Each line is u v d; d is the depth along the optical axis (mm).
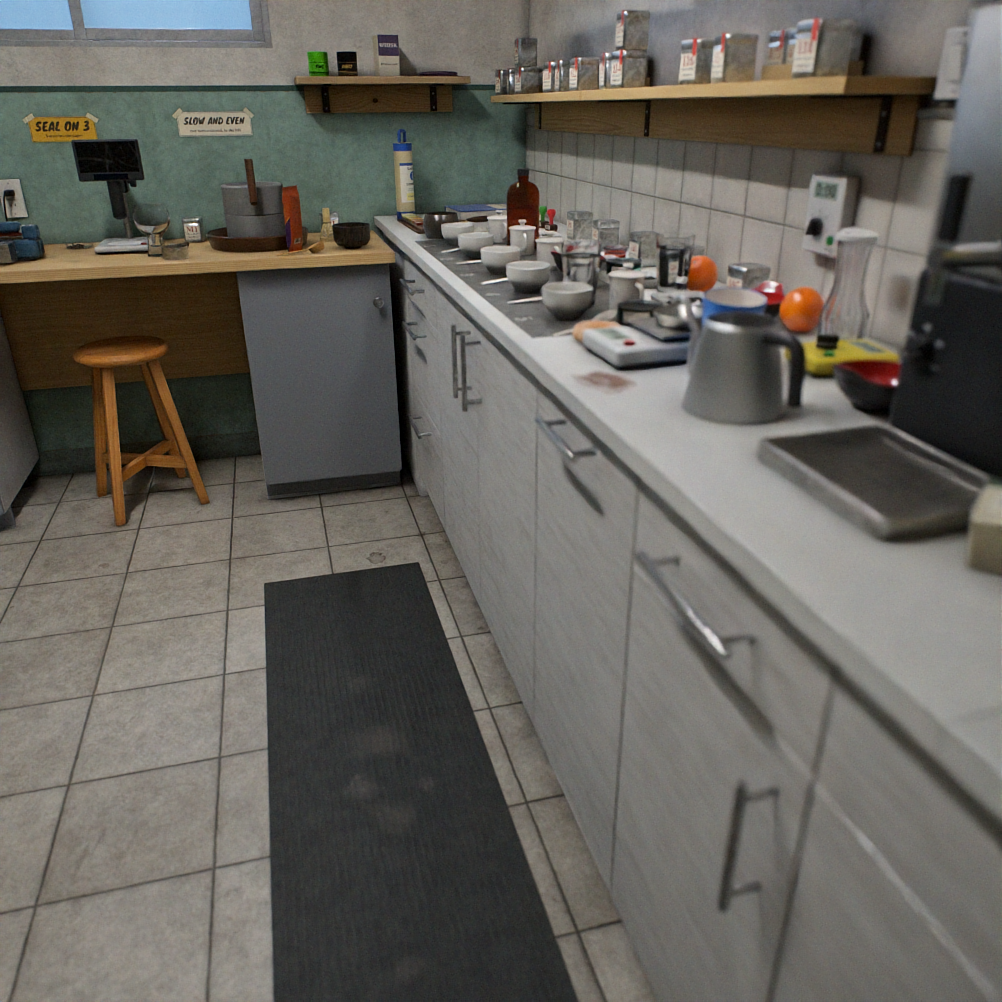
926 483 828
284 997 1306
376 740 1833
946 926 591
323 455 2898
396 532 2738
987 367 846
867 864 672
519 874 1510
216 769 1762
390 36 2770
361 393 2843
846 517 806
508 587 1784
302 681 2024
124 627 2249
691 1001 1065
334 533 2735
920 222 1288
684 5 1917
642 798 1150
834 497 818
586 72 2190
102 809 1664
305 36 2815
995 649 613
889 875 647
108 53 2693
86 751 1815
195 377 3178
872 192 1382
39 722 1902
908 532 765
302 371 2760
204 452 3305
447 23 2910
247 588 2426
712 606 881
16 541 2704
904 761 614
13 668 2088
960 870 571
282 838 1589
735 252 1812
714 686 898
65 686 2021
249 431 3317
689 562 922
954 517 772
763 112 1642
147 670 2075
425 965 1352
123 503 2789
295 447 2860
